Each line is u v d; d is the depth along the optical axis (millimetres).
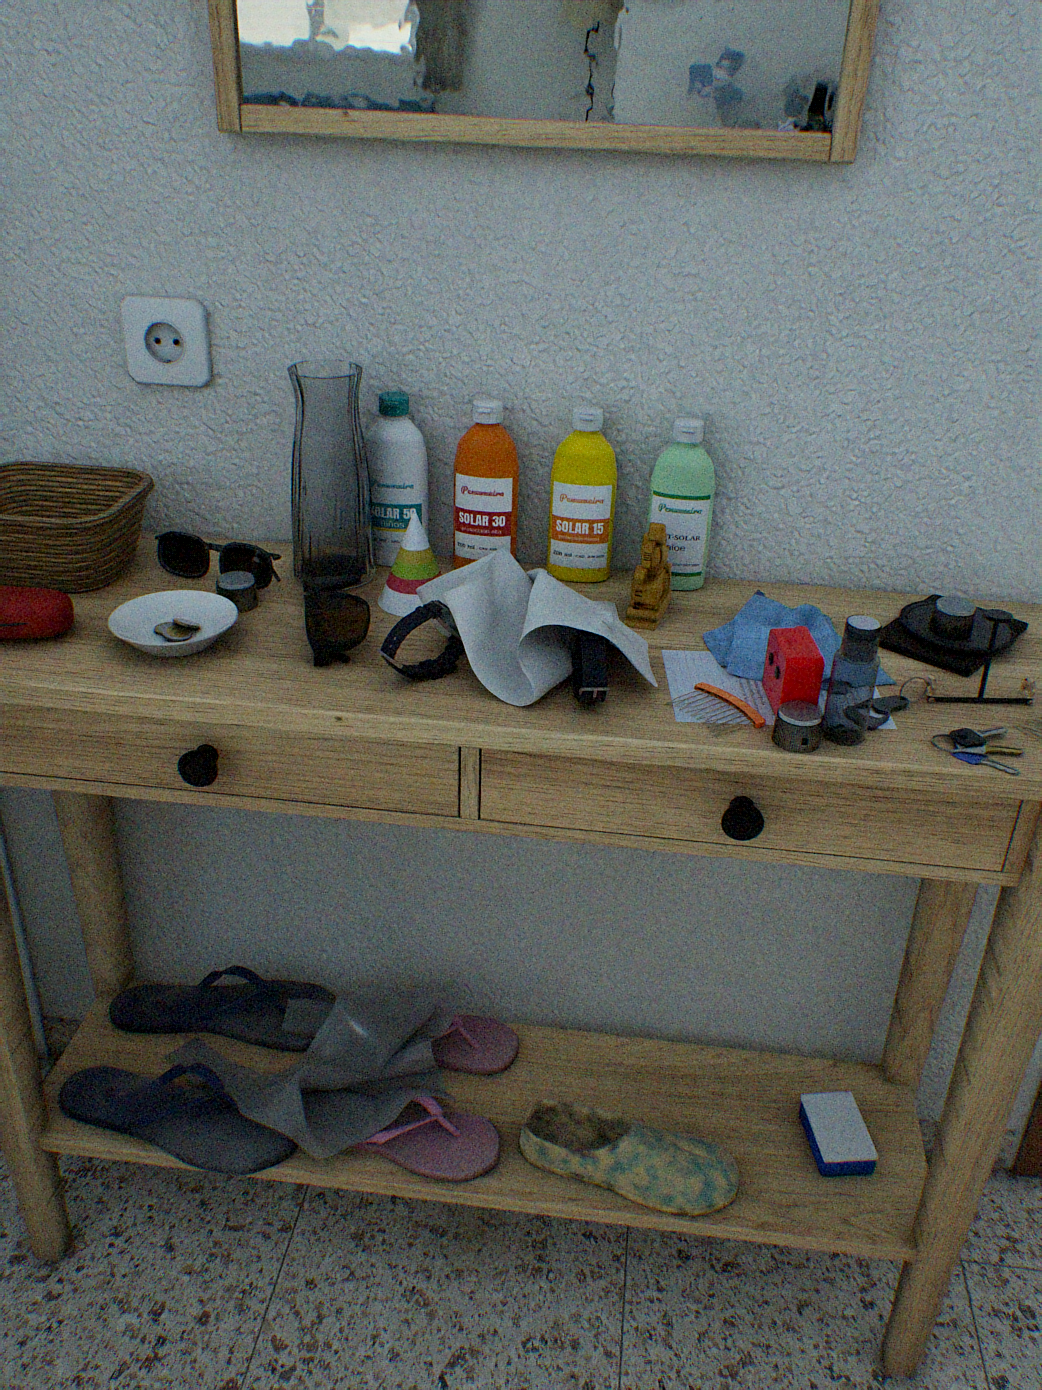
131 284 1152
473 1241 1450
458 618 975
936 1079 1514
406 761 1015
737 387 1130
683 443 1122
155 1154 1304
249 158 1084
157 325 1166
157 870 1502
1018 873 1000
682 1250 1450
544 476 1195
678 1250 1449
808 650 952
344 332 1150
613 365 1134
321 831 1442
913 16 972
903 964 1389
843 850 1006
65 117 1086
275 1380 1294
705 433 1155
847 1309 1390
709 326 1107
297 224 1107
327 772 1031
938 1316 1387
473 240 1095
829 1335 1362
